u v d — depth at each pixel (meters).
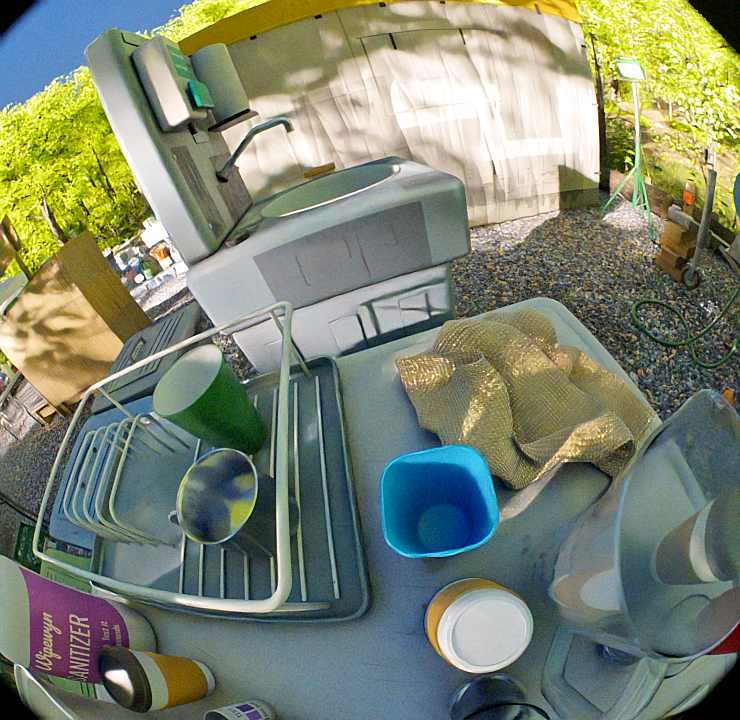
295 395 0.364
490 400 0.227
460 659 0.078
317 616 0.180
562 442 0.198
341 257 0.496
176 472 0.329
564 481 0.207
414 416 0.304
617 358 1.003
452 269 1.810
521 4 0.757
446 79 1.285
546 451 0.204
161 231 6.128
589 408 0.209
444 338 0.281
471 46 1.097
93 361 1.727
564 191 1.896
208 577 0.221
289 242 0.462
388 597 0.187
